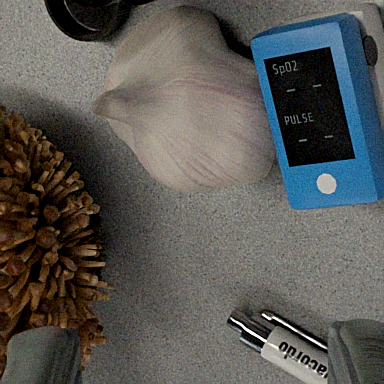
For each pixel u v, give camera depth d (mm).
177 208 431
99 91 433
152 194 435
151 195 436
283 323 417
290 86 349
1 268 383
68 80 439
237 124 361
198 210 426
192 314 444
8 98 459
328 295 407
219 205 420
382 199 383
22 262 357
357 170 346
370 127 344
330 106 343
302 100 348
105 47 424
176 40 362
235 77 362
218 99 359
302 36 341
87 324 387
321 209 397
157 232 440
